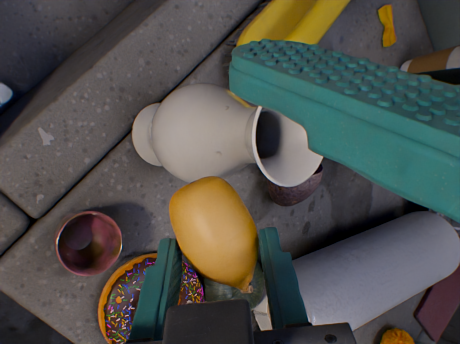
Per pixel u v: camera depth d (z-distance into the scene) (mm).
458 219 77
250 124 258
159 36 394
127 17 505
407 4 580
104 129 381
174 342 148
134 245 417
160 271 243
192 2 406
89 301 401
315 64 104
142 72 391
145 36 387
